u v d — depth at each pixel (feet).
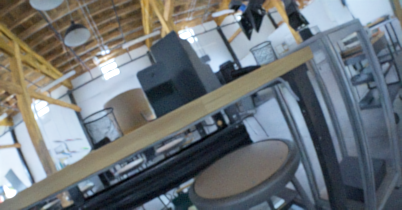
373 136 3.828
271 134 9.418
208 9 28.862
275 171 1.277
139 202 3.289
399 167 1.933
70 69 24.725
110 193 3.182
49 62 20.081
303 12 24.735
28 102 12.022
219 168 1.938
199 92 1.806
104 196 3.148
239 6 2.033
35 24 13.408
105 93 27.559
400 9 3.531
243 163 1.741
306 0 26.040
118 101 2.182
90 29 19.073
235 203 1.196
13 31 12.043
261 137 9.848
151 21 20.997
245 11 2.046
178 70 1.837
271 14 36.519
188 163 3.577
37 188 1.058
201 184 1.748
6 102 19.525
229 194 1.304
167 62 1.863
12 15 10.546
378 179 2.006
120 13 19.514
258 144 2.033
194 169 3.565
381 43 3.592
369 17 6.221
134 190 3.271
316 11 22.460
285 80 1.903
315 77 3.167
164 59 1.868
